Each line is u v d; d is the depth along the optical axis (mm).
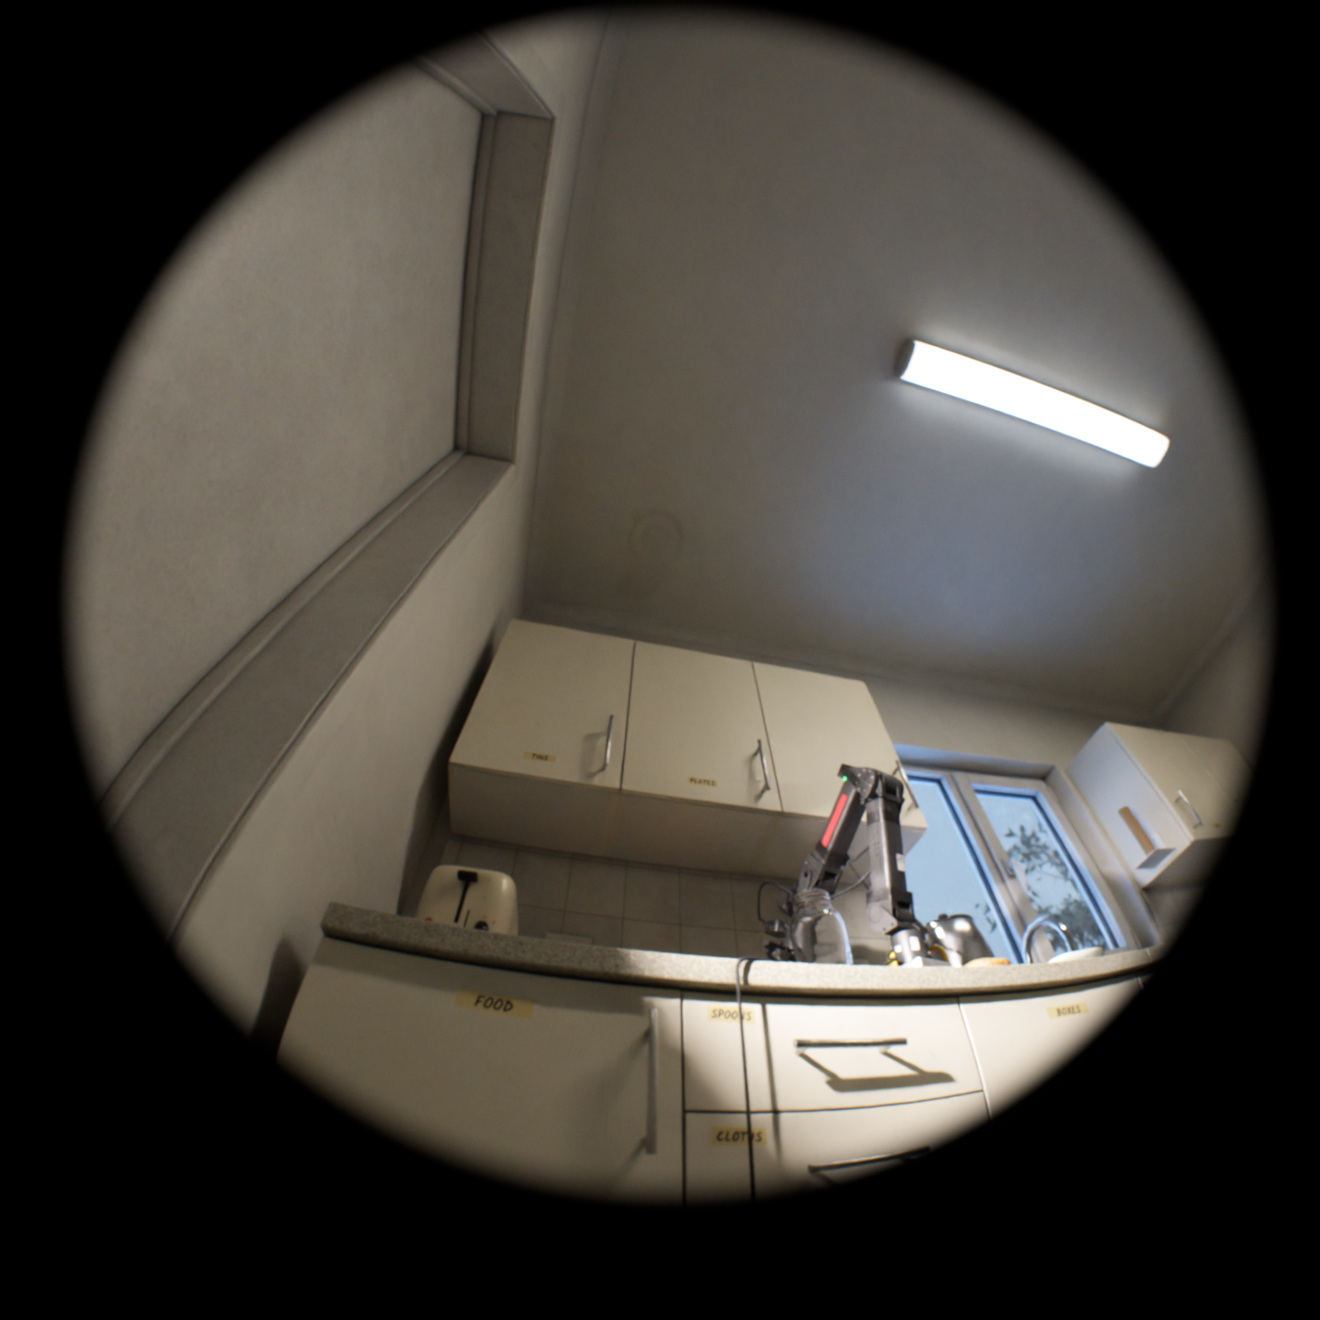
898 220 1560
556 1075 575
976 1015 724
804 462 2007
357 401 897
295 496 774
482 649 1637
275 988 601
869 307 1710
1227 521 2098
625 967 688
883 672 2533
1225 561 2214
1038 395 1775
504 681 1504
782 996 725
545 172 1141
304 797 657
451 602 1207
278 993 609
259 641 707
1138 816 1786
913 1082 630
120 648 477
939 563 2241
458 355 1343
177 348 474
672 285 1683
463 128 986
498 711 1405
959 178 1479
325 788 718
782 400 1884
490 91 900
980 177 1471
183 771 527
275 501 725
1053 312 1687
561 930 1247
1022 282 1641
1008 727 2395
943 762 2197
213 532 606
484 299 1289
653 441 1966
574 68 1109
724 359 1810
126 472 447
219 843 478
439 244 1056
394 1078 524
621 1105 561
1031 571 2259
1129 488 2035
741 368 1826
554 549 2210
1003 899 1687
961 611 2375
